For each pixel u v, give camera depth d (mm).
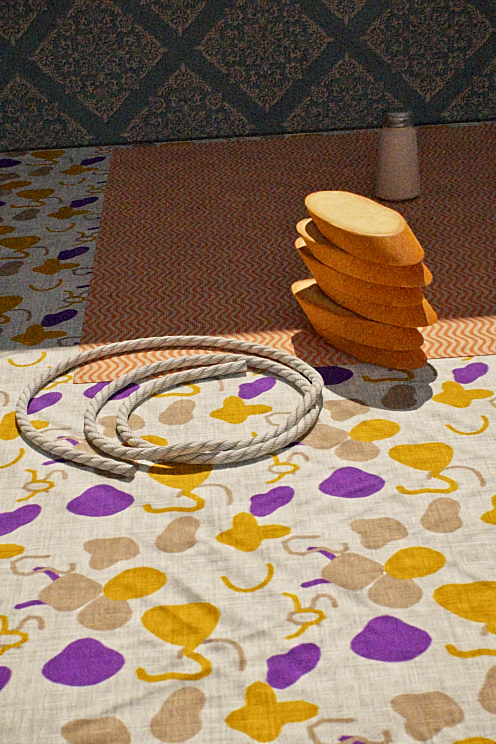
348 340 1134
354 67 1804
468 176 1608
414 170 1514
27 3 1741
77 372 1136
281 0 1758
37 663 766
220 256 1389
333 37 1784
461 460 961
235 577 837
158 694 734
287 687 734
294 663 753
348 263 1096
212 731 704
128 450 980
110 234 1475
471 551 850
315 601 808
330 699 723
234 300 1272
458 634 770
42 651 776
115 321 1238
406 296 1086
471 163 1659
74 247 1444
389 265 1076
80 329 1227
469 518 887
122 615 805
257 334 1192
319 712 713
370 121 1840
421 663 747
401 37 1790
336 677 740
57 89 1794
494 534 867
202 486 946
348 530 881
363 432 1009
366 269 1084
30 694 740
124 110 1813
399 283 1071
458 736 690
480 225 1438
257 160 1723
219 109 1820
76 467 981
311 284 1192
